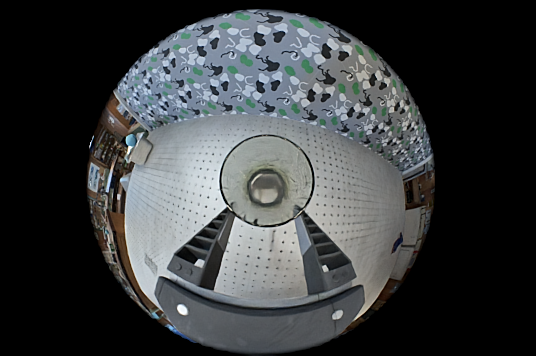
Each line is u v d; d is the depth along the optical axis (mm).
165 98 183
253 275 180
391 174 247
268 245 203
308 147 270
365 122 184
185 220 216
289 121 299
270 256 195
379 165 259
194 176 249
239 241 205
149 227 200
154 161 273
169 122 324
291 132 285
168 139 300
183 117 311
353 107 164
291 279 173
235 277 177
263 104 263
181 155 271
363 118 176
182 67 94
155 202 227
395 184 232
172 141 294
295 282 169
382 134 173
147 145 255
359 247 180
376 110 116
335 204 224
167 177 251
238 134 284
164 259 172
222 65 128
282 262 189
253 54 102
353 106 161
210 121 310
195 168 256
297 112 268
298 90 190
